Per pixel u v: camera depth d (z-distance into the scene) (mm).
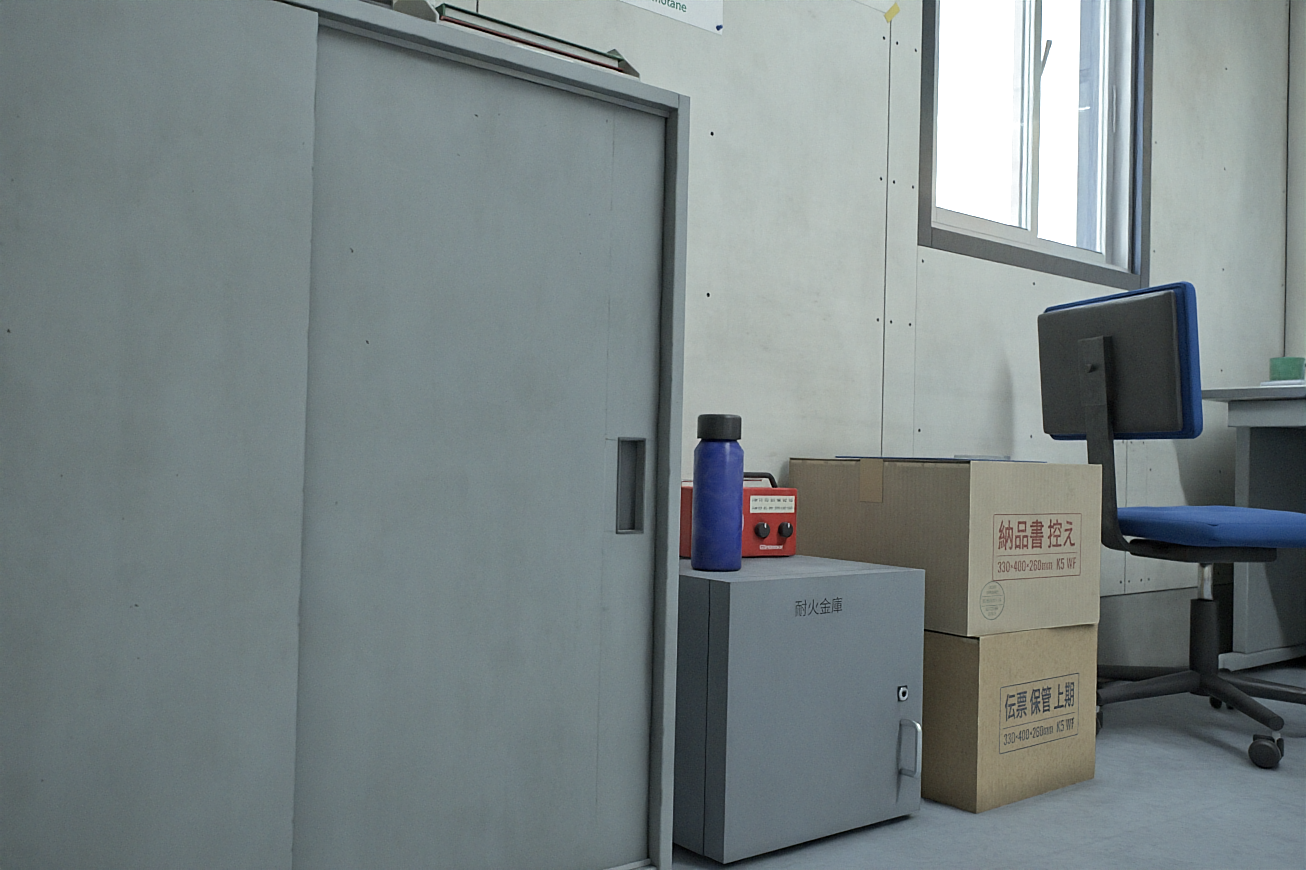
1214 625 2153
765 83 1956
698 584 1418
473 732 1093
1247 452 2776
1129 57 2762
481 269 1098
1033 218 2515
